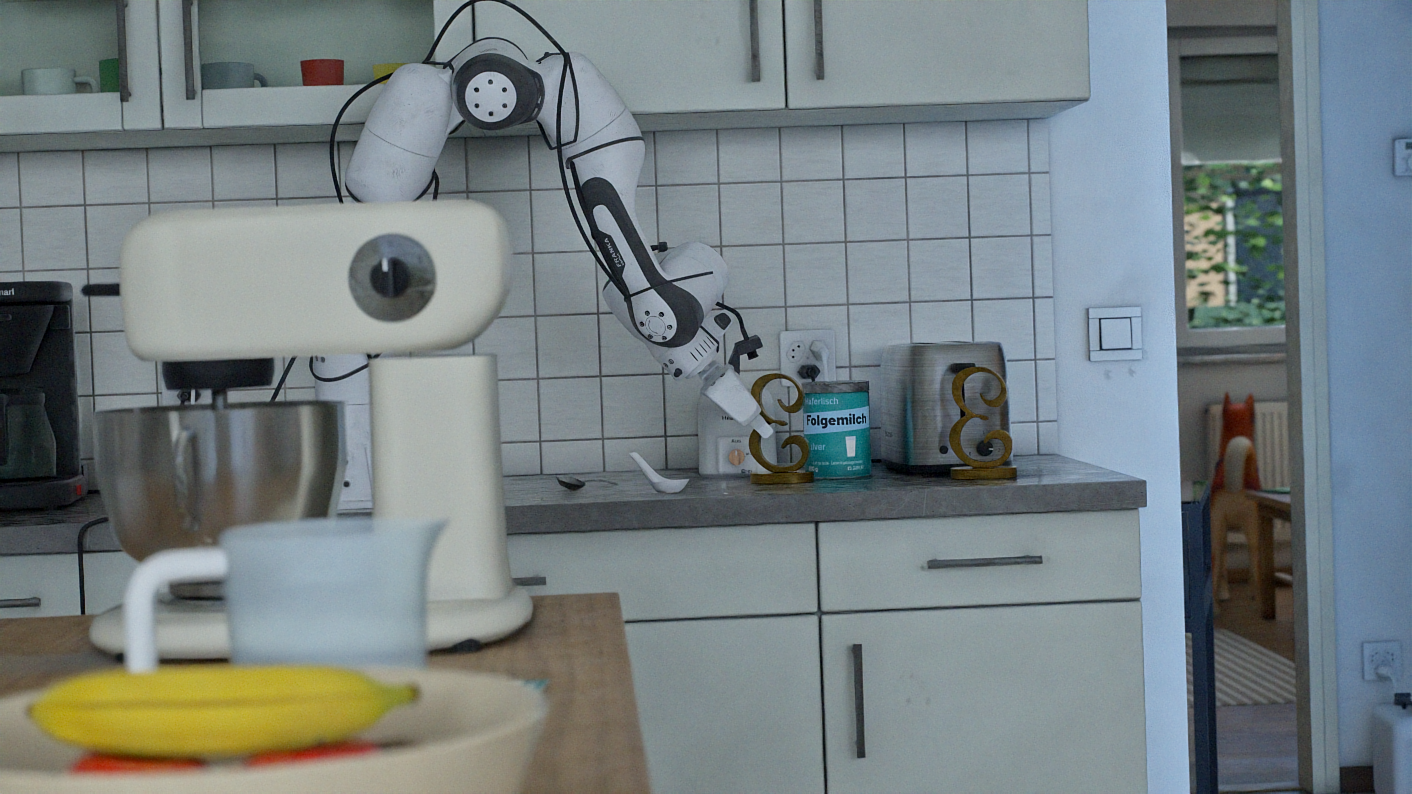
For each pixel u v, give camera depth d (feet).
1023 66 11.733
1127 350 12.943
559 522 10.802
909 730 11.048
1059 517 11.053
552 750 4.707
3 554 10.682
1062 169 12.919
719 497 10.841
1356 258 18.312
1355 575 18.390
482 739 3.254
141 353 6.319
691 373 11.463
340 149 12.688
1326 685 18.365
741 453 11.941
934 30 11.705
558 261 12.767
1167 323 12.976
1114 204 12.940
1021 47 11.730
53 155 12.610
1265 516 28.140
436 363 6.259
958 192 12.867
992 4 11.716
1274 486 31.417
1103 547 11.069
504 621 6.225
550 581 10.940
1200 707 15.473
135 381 12.670
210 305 6.255
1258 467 31.383
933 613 11.037
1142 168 12.942
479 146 12.725
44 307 11.581
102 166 12.625
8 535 10.675
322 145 12.682
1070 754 11.091
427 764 3.181
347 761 3.105
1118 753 11.103
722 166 12.796
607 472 12.773
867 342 12.867
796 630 11.006
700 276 11.109
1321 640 18.357
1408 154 18.234
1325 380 18.290
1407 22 18.275
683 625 10.978
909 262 12.865
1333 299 18.313
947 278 12.879
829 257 12.842
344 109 11.223
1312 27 18.198
